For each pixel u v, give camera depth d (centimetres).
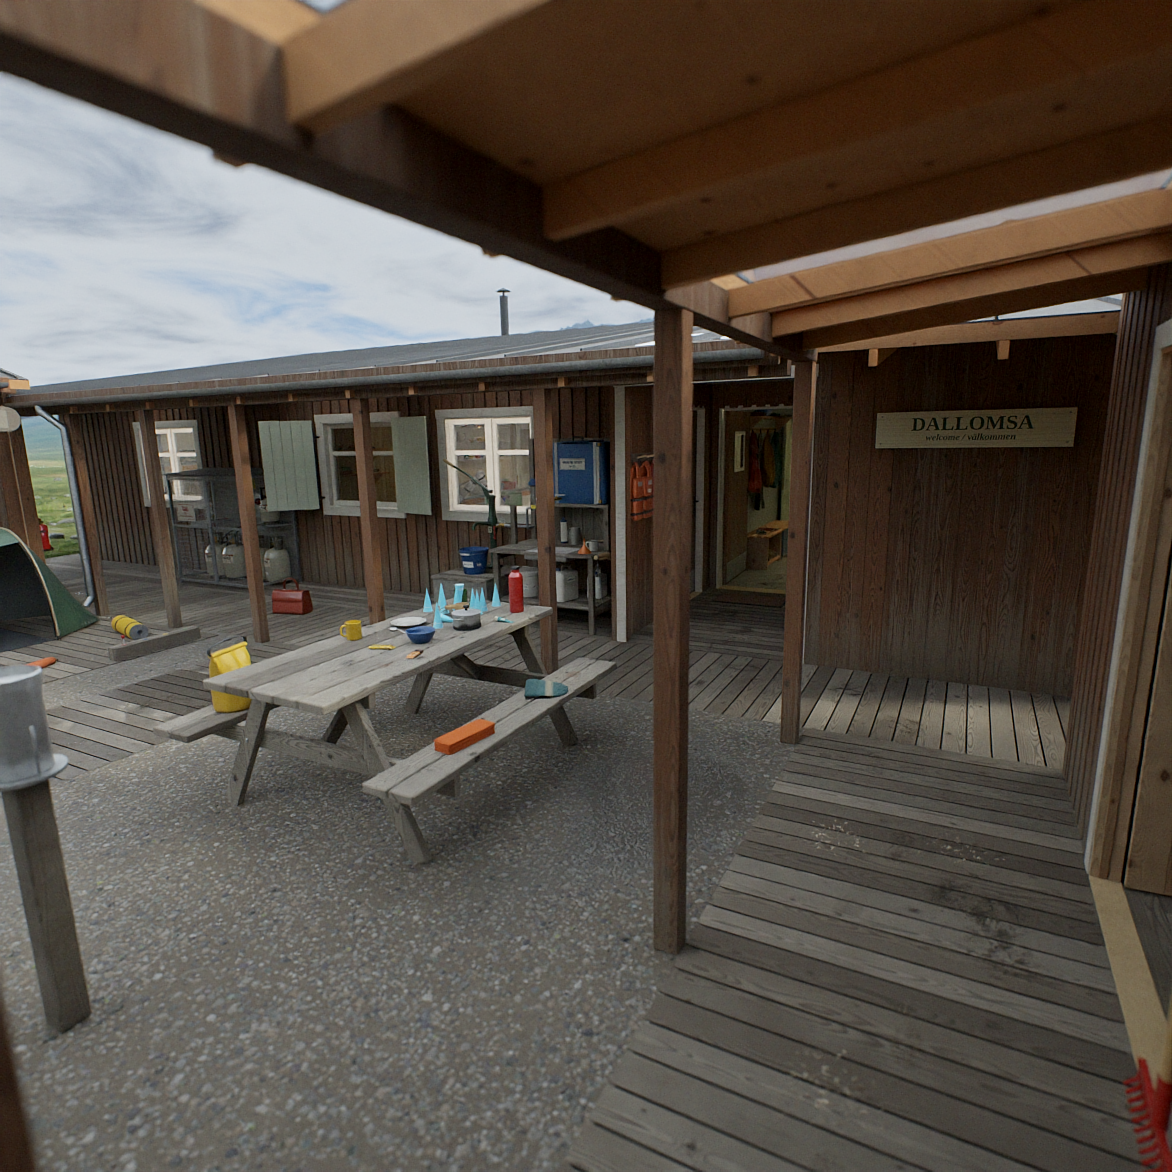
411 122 105.4
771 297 235.5
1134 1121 166.2
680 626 226.8
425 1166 180.3
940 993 231.7
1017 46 101.2
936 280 264.7
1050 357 451.5
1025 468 468.8
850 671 540.6
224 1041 219.0
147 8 72.0
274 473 852.1
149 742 437.5
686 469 220.3
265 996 236.4
